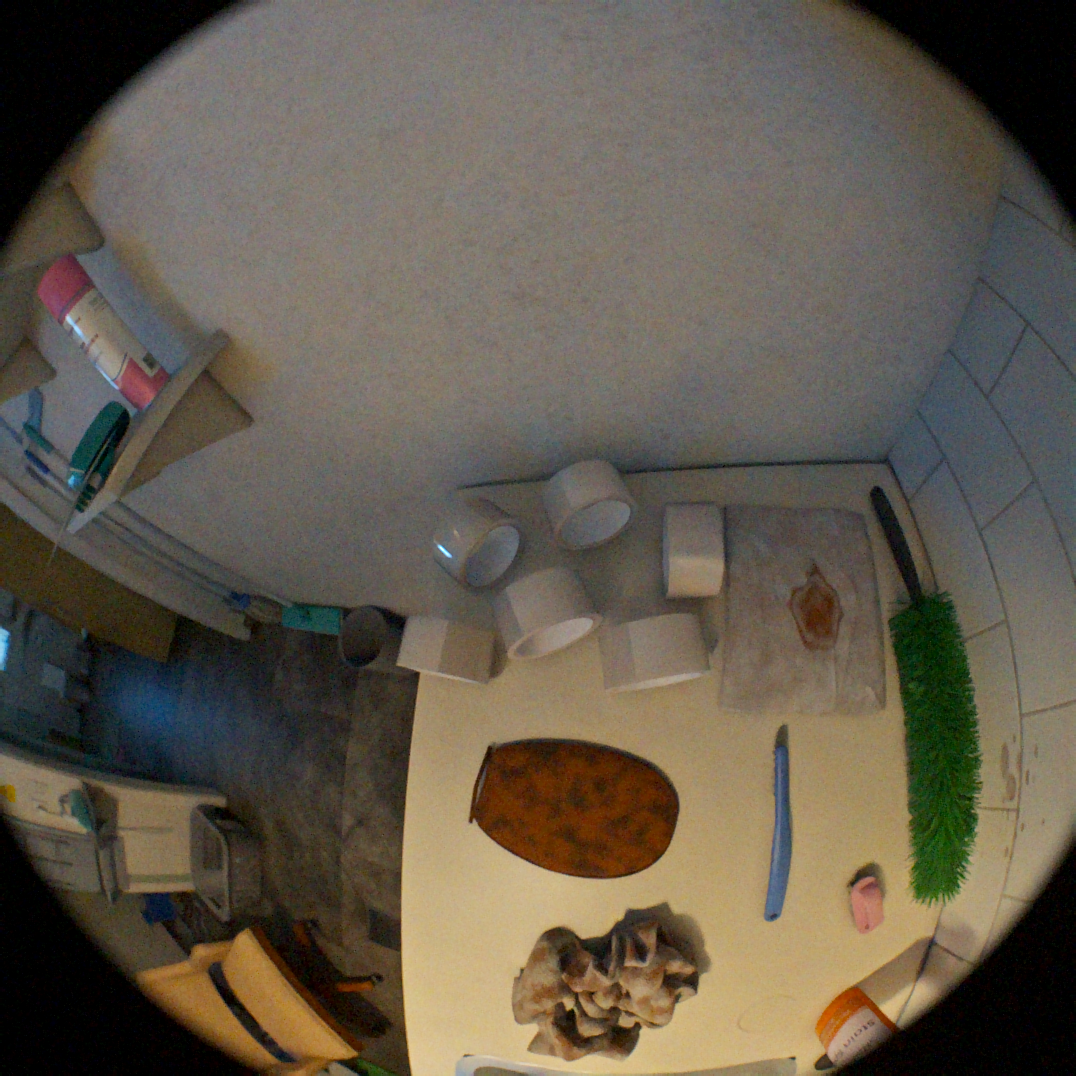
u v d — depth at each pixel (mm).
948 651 201
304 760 1205
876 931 104
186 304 220
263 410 381
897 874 137
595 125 138
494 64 97
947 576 254
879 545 324
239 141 99
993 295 108
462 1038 123
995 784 102
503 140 151
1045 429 94
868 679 258
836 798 217
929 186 83
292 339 293
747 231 190
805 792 232
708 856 229
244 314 253
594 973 148
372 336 302
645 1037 107
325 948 687
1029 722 89
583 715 330
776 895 175
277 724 1316
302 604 1299
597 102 122
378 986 584
